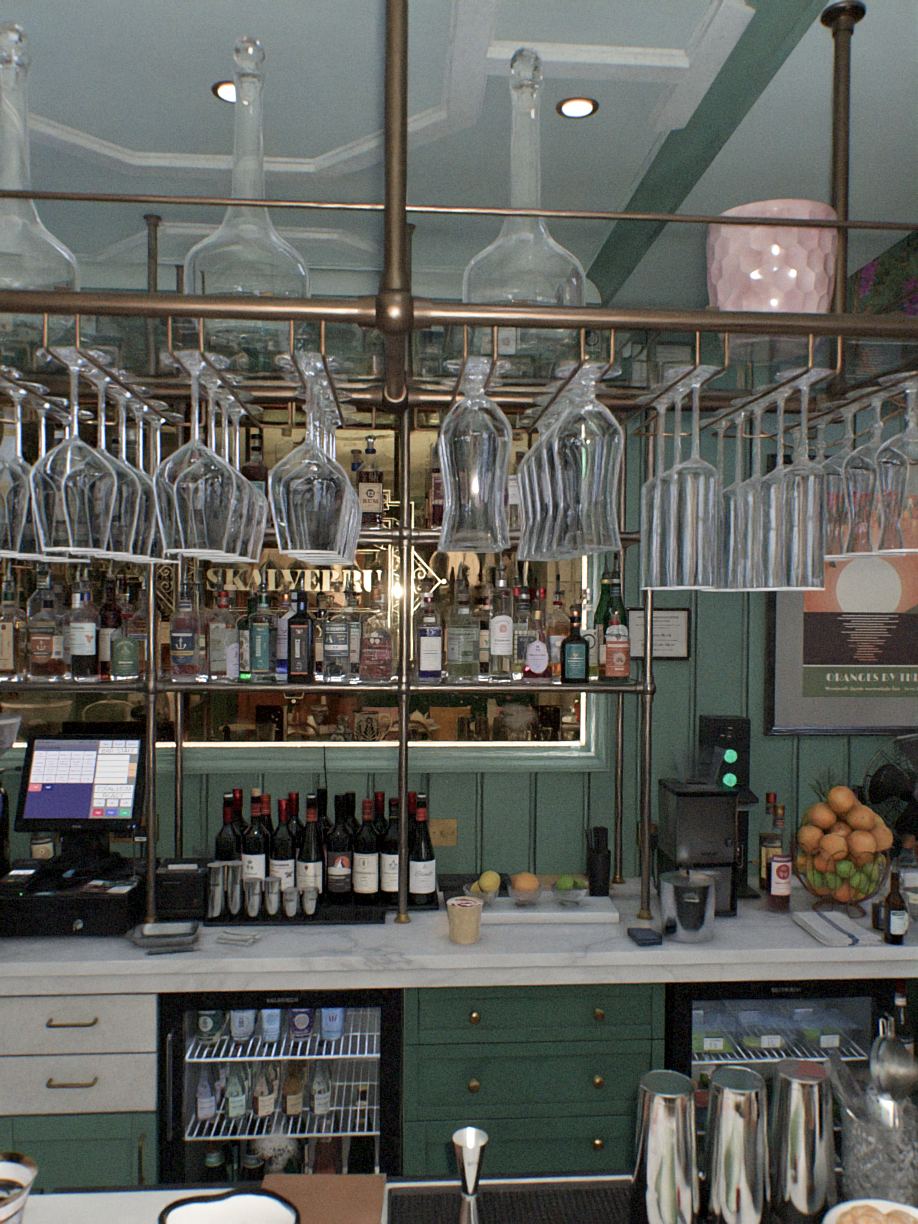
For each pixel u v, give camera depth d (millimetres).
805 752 3289
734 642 3264
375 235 2821
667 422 3234
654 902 2977
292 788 3170
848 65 1569
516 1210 1293
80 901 2618
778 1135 1294
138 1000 2502
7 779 3106
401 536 2745
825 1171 1274
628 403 1554
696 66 1863
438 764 3164
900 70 1749
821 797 2999
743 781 3131
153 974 2485
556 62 1854
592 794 3241
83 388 1494
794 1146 1277
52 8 1740
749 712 3272
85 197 1052
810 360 1113
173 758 3111
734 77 1887
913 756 3143
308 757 3141
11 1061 2482
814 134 1993
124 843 3136
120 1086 2503
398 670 3114
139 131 2199
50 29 1804
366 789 3191
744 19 1711
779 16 1678
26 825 2850
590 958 2552
